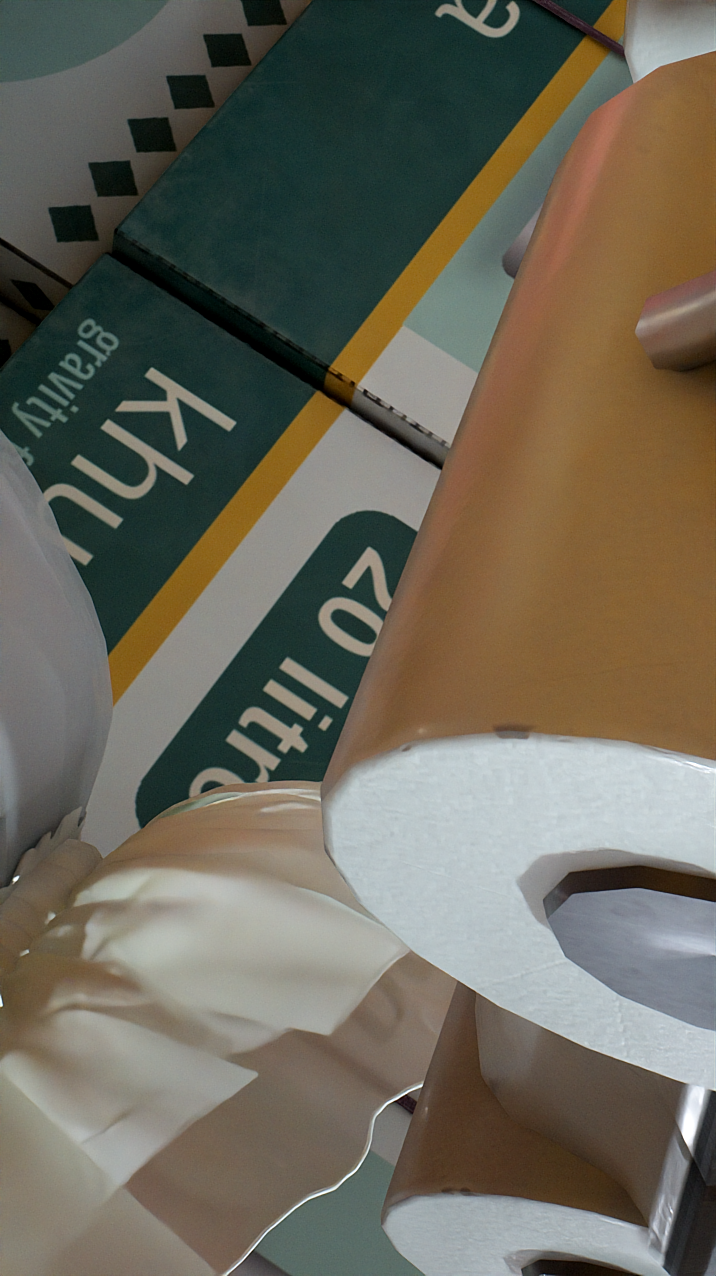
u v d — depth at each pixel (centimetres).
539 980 7.8
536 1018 8.1
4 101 69.3
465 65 68.7
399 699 6.9
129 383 62.9
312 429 63.4
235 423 63.0
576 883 7.1
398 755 6.8
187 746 58.6
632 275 7.4
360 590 61.5
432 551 7.3
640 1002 7.6
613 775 6.6
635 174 7.8
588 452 7.1
